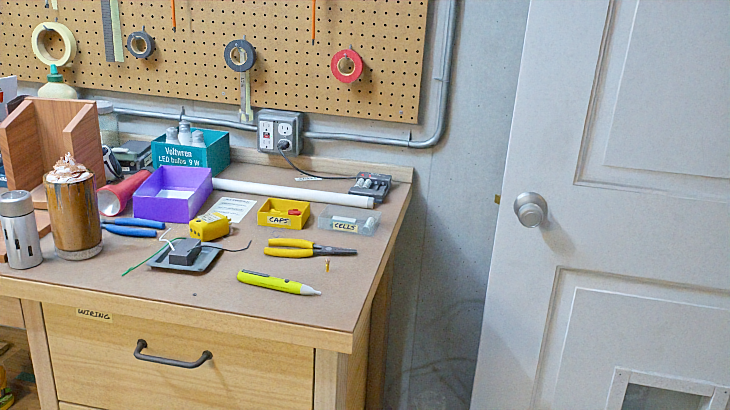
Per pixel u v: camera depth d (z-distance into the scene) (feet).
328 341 3.160
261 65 4.874
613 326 4.667
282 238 3.905
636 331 4.644
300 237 4.026
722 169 4.089
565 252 4.514
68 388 3.827
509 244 4.579
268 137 4.944
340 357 3.405
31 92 5.476
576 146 4.213
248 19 4.757
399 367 5.786
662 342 4.635
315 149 5.134
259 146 4.995
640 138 4.118
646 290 4.532
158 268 3.575
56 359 3.755
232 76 4.957
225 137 5.009
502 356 4.951
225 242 3.909
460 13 4.505
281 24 4.720
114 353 3.643
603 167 4.255
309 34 4.705
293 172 5.090
